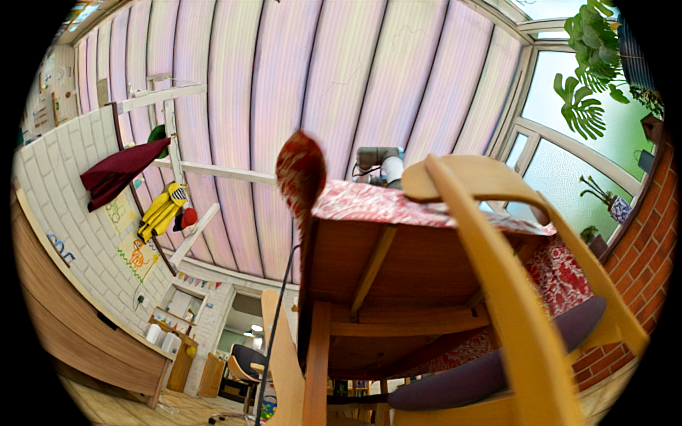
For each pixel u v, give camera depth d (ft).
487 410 0.274
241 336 16.899
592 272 0.530
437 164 0.954
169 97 3.066
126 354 1.184
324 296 1.754
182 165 5.628
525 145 3.867
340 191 1.006
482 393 0.345
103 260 1.738
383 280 1.598
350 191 1.010
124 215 2.379
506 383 0.309
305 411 0.839
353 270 1.510
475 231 0.613
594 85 1.207
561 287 1.060
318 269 1.507
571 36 0.951
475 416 0.299
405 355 3.212
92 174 1.321
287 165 0.686
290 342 1.631
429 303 1.905
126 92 3.768
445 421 0.405
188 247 5.098
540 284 1.343
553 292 1.133
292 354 1.529
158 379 1.687
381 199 0.996
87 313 0.725
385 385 3.680
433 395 0.471
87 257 1.332
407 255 1.414
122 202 2.300
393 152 2.216
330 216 0.812
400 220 0.864
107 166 1.573
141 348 1.585
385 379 3.829
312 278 1.582
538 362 0.214
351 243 1.335
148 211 3.027
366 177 2.697
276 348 1.539
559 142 2.695
